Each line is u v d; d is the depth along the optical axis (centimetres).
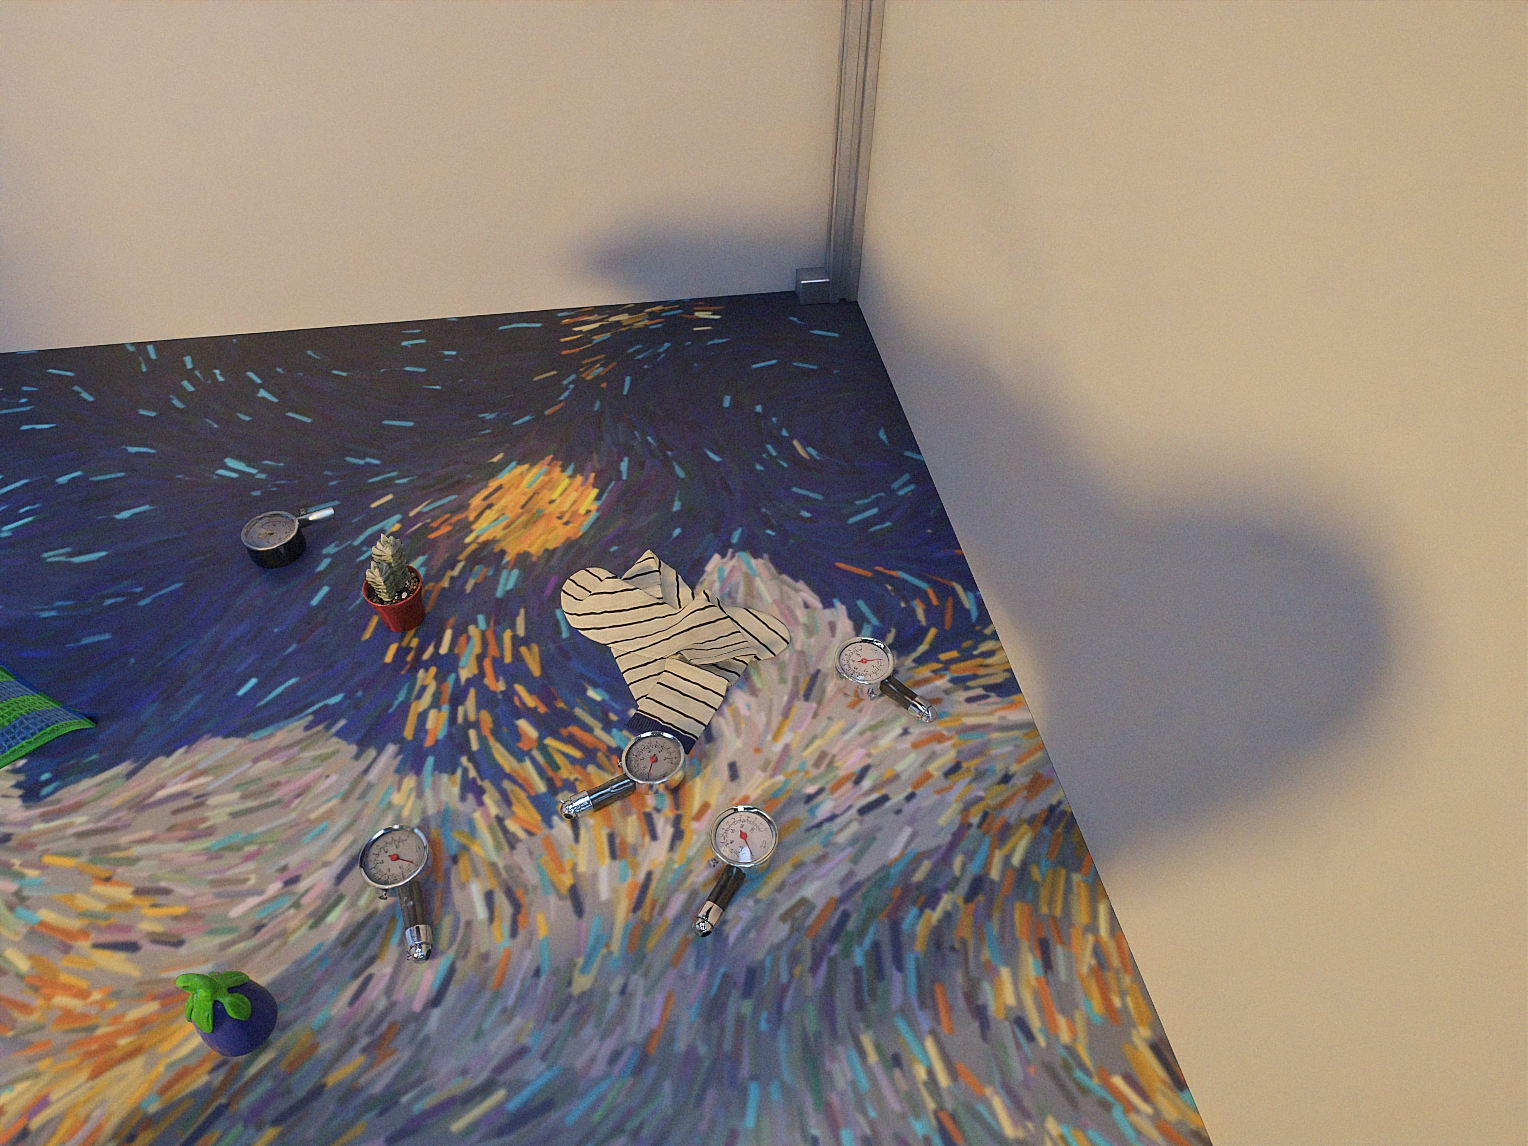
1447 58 40.4
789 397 124.7
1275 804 57.2
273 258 126.2
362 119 116.2
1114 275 68.6
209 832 83.6
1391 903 48.8
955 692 94.2
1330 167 47.5
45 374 126.4
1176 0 58.1
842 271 137.0
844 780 87.6
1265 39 51.0
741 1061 71.8
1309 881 54.9
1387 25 43.2
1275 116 50.8
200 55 108.9
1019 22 79.0
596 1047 72.3
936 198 102.7
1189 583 63.5
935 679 95.2
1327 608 51.0
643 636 97.6
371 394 124.3
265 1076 70.8
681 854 82.7
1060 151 74.5
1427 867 46.2
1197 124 57.4
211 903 79.4
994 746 90.1
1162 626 67.4
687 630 97.0
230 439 118.1
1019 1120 69.4
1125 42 64.0
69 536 106.9
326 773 87.5
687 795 86.4
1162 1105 70.1
